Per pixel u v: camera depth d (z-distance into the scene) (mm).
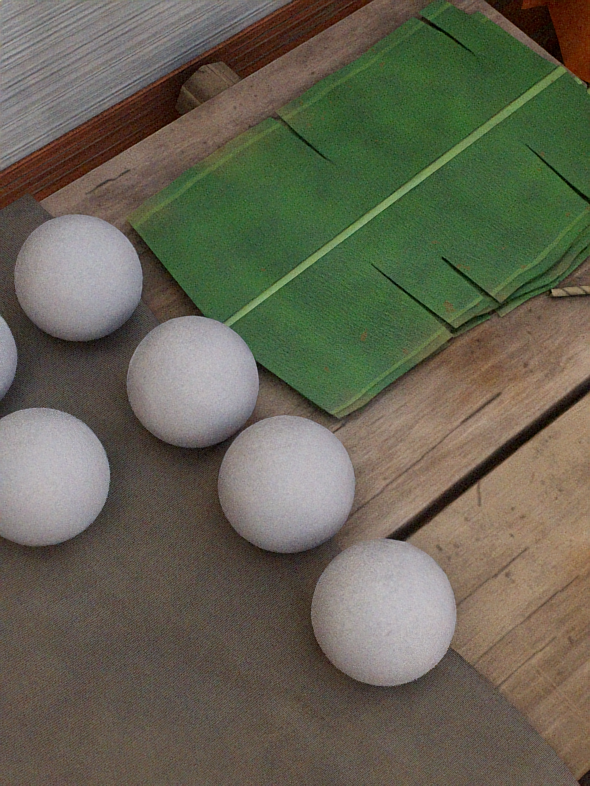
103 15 796
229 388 648
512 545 675
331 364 713
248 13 895
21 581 655
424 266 749
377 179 778
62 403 705
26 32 761
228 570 661
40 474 612
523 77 823
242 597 654
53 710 623
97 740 617
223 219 761
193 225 758
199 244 751
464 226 763
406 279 744
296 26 941
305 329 724
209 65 870
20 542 634
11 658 635
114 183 783
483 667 642
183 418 646
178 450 694
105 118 865
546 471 697
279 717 624
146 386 649
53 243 674
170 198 767
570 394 726
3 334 668
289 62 837
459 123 803
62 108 832
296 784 609
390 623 581
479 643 648
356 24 856
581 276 762
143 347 658
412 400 717
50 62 793
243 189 771
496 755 617
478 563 669
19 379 712
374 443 702
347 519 679
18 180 849
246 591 656
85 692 628
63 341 725
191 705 626
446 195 774
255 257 748
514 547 674
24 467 612
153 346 653
